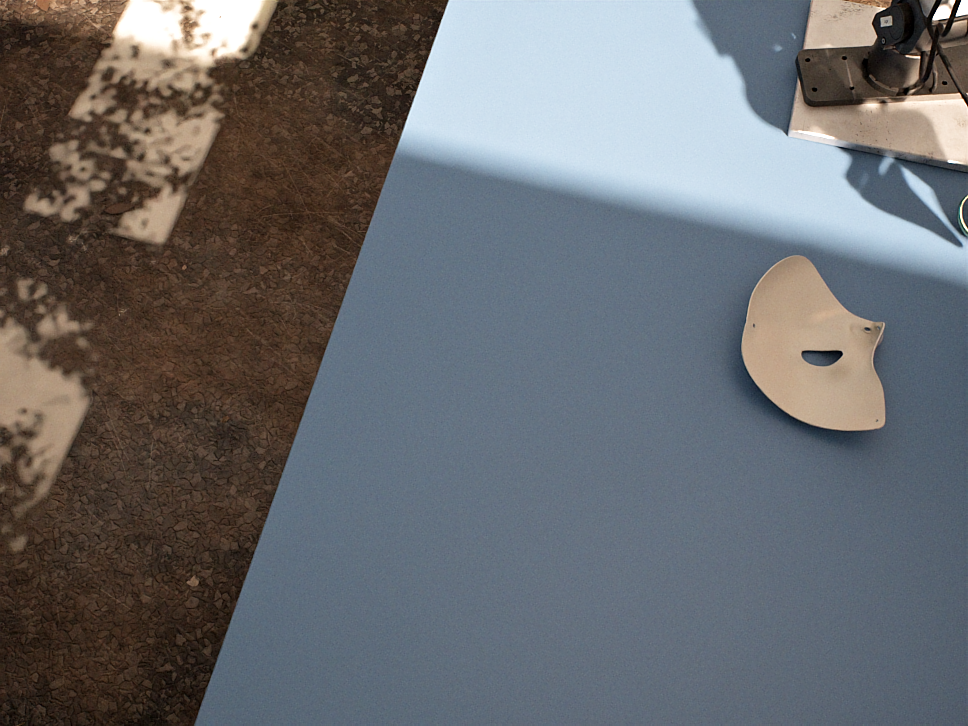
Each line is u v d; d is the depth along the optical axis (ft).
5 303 6.575
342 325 3.595
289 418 6.260
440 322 3.598
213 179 6.939
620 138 3.901
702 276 3.666
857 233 3.734
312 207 6.849
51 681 5.657
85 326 6.509
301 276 6.645
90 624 5.778
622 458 3.399
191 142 7.055
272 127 7.104
